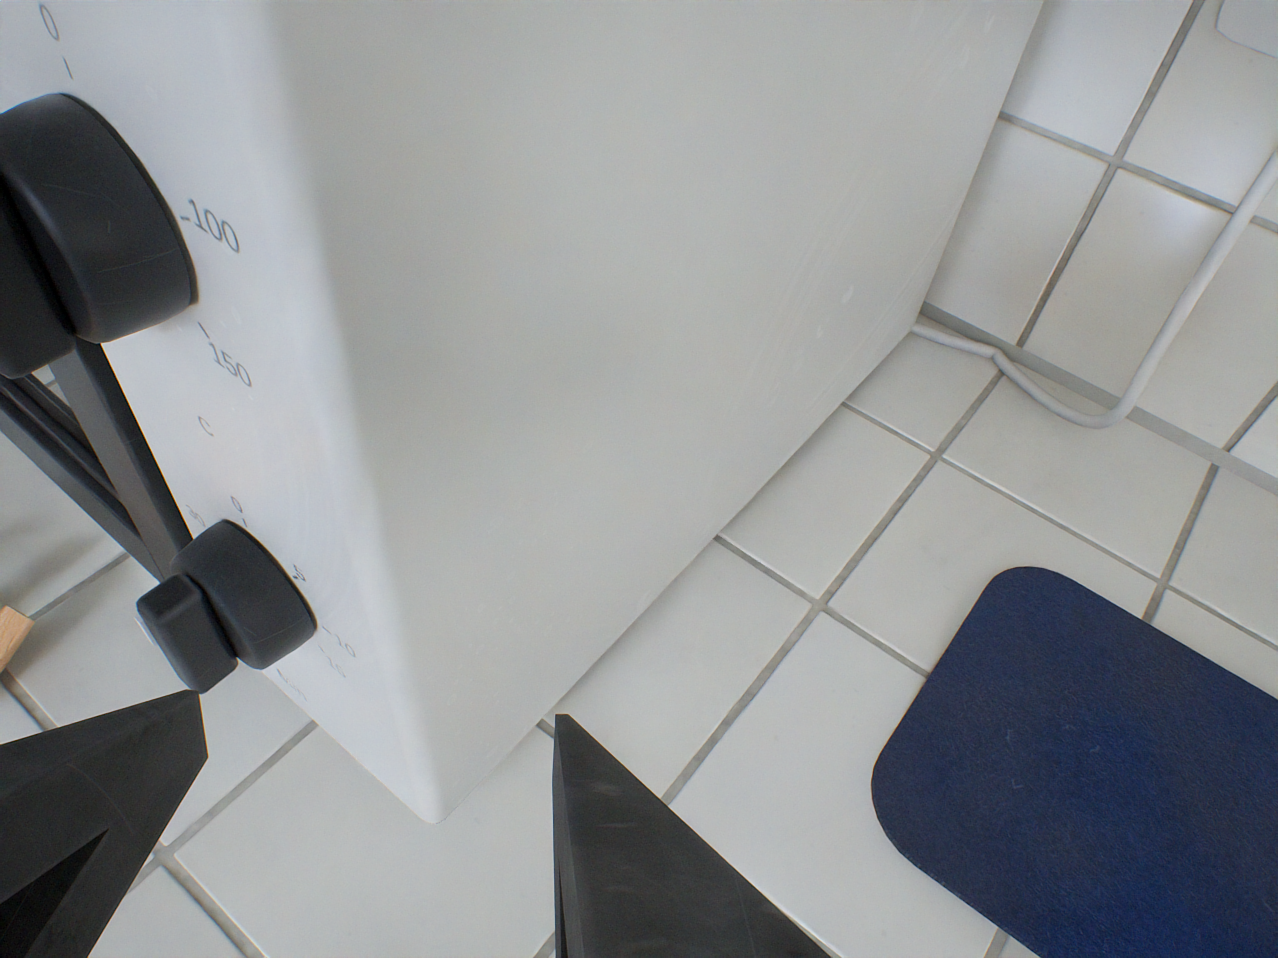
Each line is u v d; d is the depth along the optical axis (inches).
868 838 10.65
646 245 6.52
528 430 6.55
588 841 2.90
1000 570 13.49
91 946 3.43
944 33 9.23
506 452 6.46
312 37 3.47
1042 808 10.95
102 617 11.65
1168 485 15.02
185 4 3.34
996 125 14.70
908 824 10.68
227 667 7.50
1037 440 15.45
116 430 7.76
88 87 4.30
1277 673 12.70
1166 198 13.72
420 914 9.67
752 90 6.57
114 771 3.47
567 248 5.71
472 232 4.88
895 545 13.63
